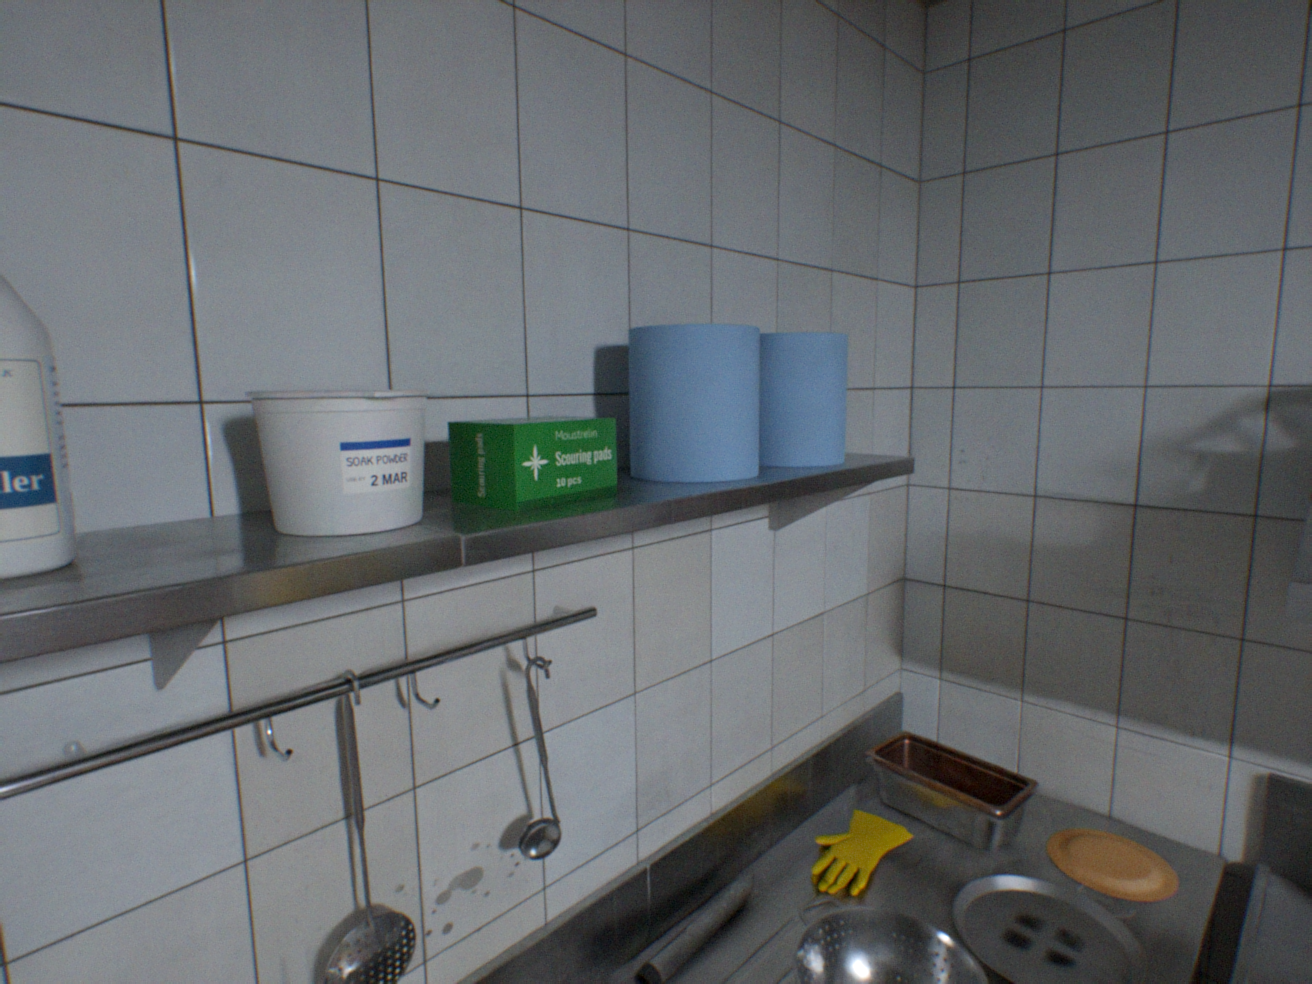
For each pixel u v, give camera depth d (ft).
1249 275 4.590
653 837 4.285
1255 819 4.872
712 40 4.035
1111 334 5.135
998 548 5.824
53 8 2.070
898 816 5.456
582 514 2.446
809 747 5.489
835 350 3.737
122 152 2.212
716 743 4.646
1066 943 4.195
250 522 2.345
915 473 6.228
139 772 2.390
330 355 2.706
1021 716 5.850
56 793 2.238
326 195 2.646
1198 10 4.620
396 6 2.765
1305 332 4.440
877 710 6.111
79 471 2.206
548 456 2.613
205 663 2.501
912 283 6.008
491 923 3.486
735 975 4.003
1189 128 4.720
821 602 5.424
